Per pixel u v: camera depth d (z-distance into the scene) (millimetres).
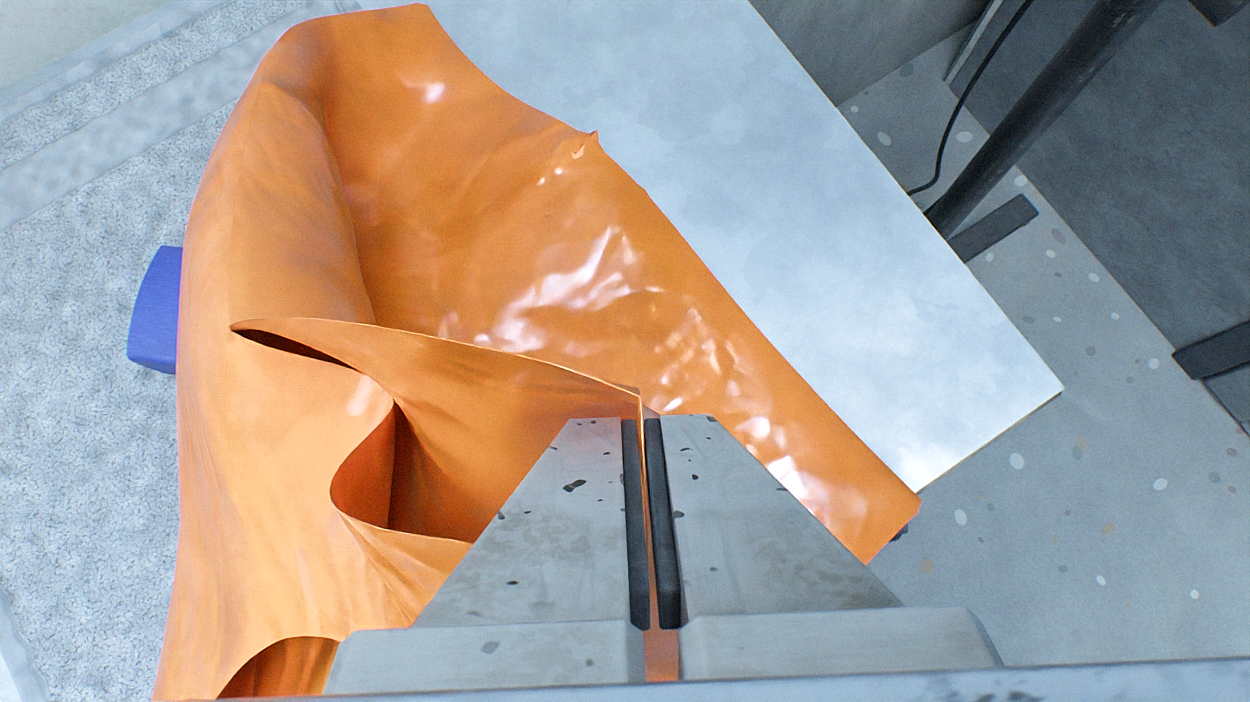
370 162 386
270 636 217
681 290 348
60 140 415
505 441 141
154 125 415
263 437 202
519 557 78
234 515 221
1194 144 954
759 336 360
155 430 376
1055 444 1140
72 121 418
